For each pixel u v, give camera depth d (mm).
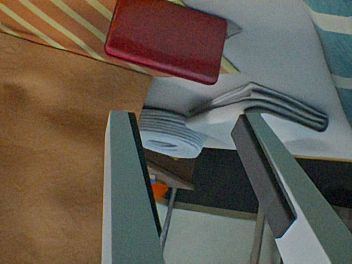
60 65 643
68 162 605
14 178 581
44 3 526
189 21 463
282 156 100
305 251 86
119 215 75
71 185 596
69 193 591
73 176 600
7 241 559
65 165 602
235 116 635
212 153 2737
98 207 597
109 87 654
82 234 584
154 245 72
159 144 929
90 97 641
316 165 2422
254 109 631
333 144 834
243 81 634
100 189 606
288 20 456
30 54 639
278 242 95
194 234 2586
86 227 586
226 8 458
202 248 2535
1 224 562
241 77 622
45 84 631
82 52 647
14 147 593
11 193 575
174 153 941
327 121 680
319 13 383
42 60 641
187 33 458
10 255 556
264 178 97
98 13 522
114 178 81
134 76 665
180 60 447
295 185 93
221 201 2593
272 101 642
